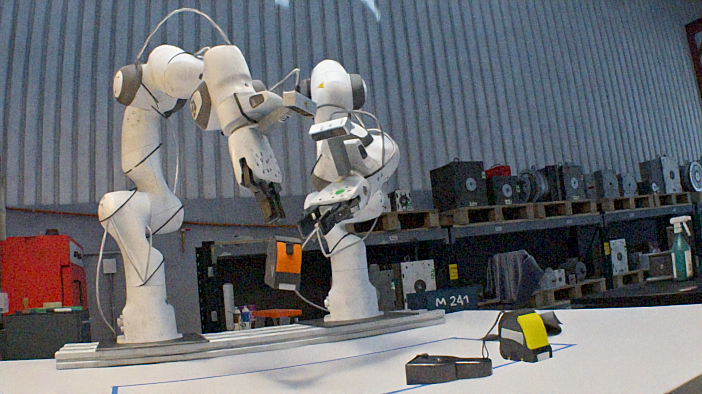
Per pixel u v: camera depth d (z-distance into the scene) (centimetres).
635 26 806.1
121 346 122.1
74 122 453.3
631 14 810.5
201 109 106.2
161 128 485.3
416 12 622.7
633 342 82.7
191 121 494.7
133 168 138.2
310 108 100.4
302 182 532.4
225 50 103.7
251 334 146.4
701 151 829.2
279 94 538.6
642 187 656.1
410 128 588.1
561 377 69.1
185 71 122.8
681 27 879.8
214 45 519.8
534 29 696.9
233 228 490.9
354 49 581.9
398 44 601.7
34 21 446.4
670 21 860.2
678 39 860.5
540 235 621.0
